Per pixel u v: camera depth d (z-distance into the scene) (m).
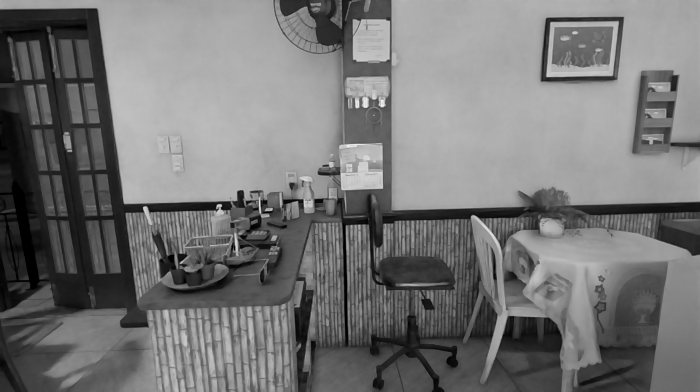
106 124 2.469
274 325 1.124
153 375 2.032
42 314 2.757
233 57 2.437
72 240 2.727
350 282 2.187
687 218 2.255
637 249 1.821
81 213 2.680
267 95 2.489
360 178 2.068
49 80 2.514
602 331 1.714
